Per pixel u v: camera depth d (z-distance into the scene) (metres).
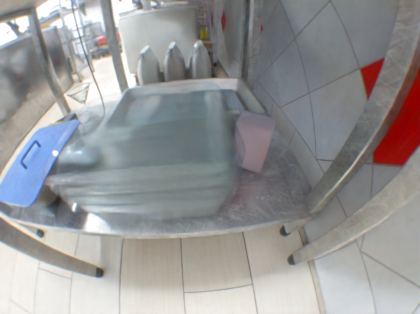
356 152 0.195
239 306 0.345
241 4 0.755
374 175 0.224
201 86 0.700
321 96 0.368
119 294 0.357
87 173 0.421
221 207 0.355
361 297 0.185
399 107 0.118
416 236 0.105
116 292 0.359
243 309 0.338
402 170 0.111
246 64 0.656
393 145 0.174
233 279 0.403
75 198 0.362
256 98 0.555
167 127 0.494
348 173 0.221
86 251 0.437
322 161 0.401
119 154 0.471
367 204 0.171
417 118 0.114
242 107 0.593
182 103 0.658
